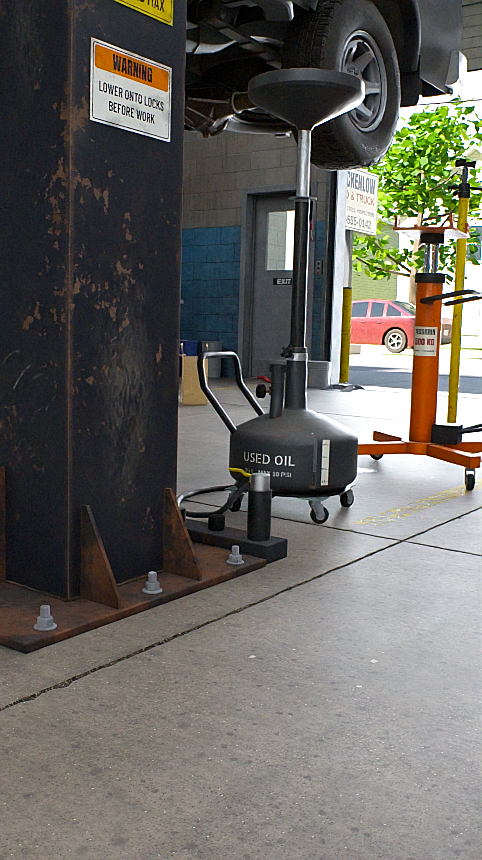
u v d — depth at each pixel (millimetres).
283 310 9578
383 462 3855
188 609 1784
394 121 4239
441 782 1118
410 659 1543
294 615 1765
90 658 1505
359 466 3722
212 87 4463
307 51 3726
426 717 1310
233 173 9640
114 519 1835
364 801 1068
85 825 999
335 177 8850
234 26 3779
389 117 4205
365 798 1075
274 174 9312
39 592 1795
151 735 1228
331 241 8956
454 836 996
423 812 1046
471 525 2637
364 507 2864
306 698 1368
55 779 1099
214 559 2100
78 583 1766
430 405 3501
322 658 1537
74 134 1641
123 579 1876
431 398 3499
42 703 1320
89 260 1705
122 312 1795
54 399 1722
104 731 1235
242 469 2641
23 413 1784
